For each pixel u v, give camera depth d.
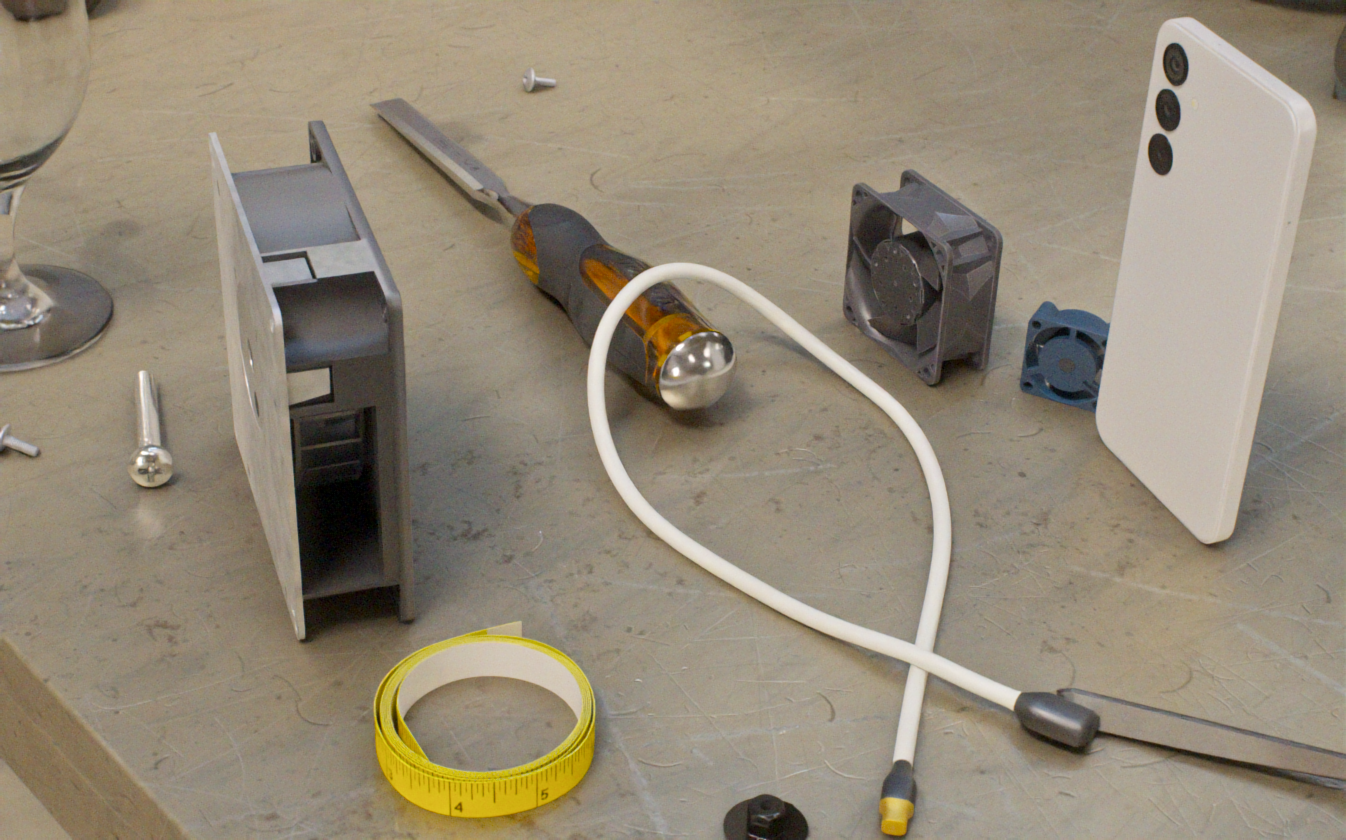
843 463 0.822
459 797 0.665
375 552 0.746
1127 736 0.702
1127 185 1.000
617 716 0.707
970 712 0.714
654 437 0.832
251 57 1.079
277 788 0.677
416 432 0.830
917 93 1.068
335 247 0.696
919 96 1.065
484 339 0.883
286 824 0.665
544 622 0.744
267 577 0.759
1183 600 0.762
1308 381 0.875
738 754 0.695
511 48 1.095
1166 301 0.779
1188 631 0.749
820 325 0.898
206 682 0.715
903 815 0.664
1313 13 1.155
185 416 0.834
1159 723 0.699
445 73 1.071
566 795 0.678
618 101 1.053
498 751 0.693
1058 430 0.843
